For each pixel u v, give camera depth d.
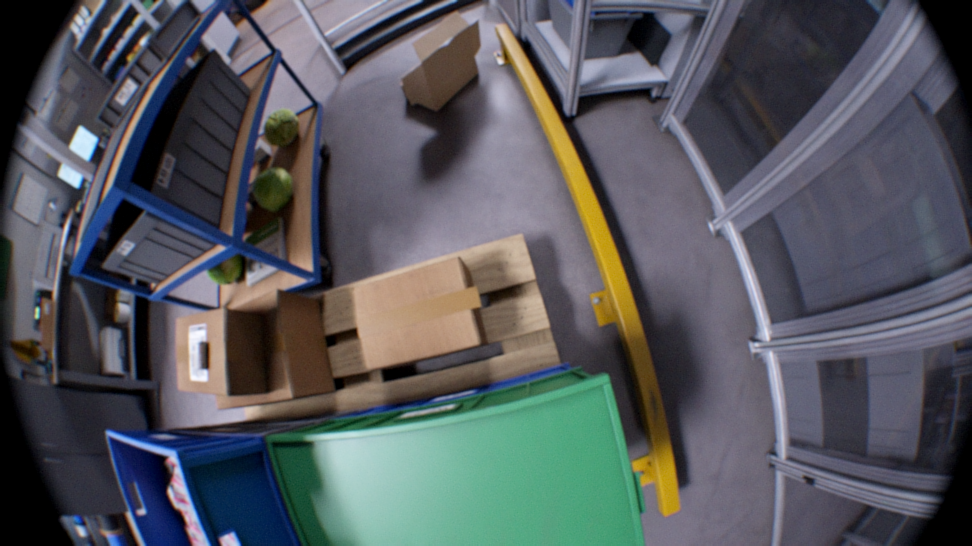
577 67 0.899
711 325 0.927
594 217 0.929
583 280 1.016
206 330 0.564
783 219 0.709
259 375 0.644
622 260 1.018
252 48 1.851
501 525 0.357
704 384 0.881
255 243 0.936
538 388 0.530
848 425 0.428
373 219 1.152
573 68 0.889
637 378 0.803
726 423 0.831
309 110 1.113
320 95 1.409
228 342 0.560
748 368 0.867
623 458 0.360
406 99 1.302
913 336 0.201
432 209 1.134
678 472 0.812
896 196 0.246
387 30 1.483
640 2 0.624
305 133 1.075
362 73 1.408
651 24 0.936
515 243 0.918
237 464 0.336
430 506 0.373
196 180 0.493
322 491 0.387
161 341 1.159
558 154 1.008
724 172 0.940
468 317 0.725
